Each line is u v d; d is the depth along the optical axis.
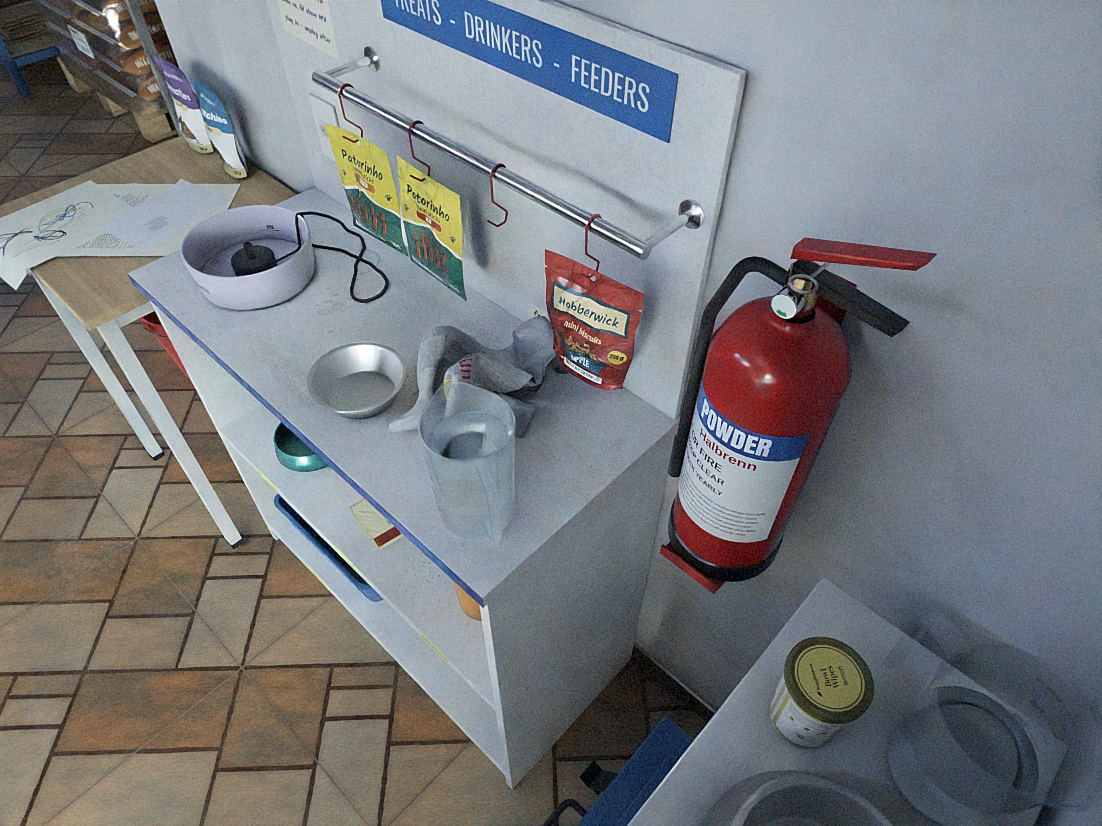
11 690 1.673
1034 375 0.692
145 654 1.732
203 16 1.459
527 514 0.971
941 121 0.626
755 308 0.747
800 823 0.727
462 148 0.916
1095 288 0.615
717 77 0.725
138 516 1.985
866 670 0.722
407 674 1.706
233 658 1.727
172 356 2.231
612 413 1.090
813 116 0.702
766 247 0.824
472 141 1.049
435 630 1.301
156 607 1.811
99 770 1.563
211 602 1.821
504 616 0.992
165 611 1.804
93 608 1.807
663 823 0.731
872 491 0.917
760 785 0.702
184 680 1.692
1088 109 0.551
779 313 0.696
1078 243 0.605
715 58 0.739
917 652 0.851
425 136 0.945
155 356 2.390
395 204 1.119
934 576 0.923
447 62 0.992
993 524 0.818
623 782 1.025
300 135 1.453
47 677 1.694
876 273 0.747
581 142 0.901
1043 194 0.603
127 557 1.902
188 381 2.317
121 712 1.643
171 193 1.569
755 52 0.707
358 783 1.551
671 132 0.800
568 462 1.029
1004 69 0.574
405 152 1.185
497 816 1.512
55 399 2.262
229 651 1.738
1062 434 0.705
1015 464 0.757
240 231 1.328
